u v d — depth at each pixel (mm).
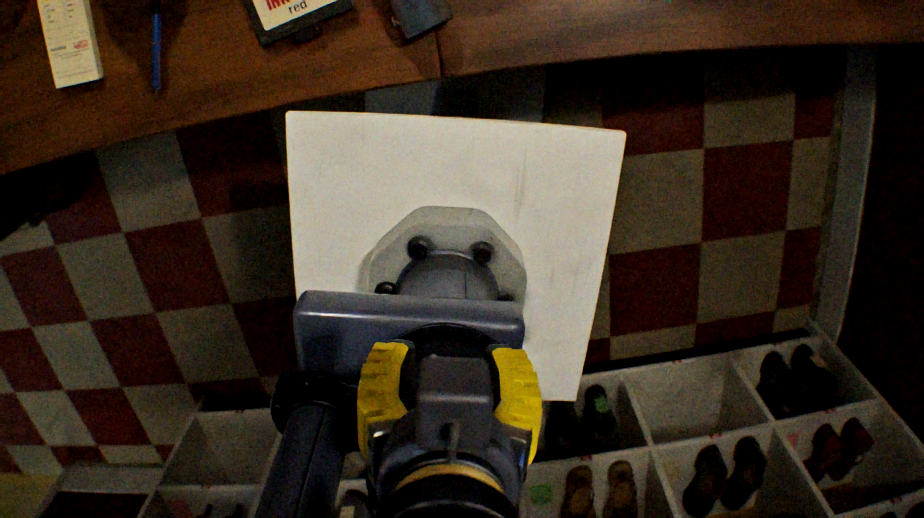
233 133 1490
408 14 483
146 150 1502
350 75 553
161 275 1684
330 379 431
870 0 509
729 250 1666
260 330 1775
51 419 1980
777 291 1735
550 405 1767
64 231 1609
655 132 1504
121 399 1918
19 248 1633
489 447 179
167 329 1775
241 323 1763
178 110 562
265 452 1860
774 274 1706
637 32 535
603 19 530
